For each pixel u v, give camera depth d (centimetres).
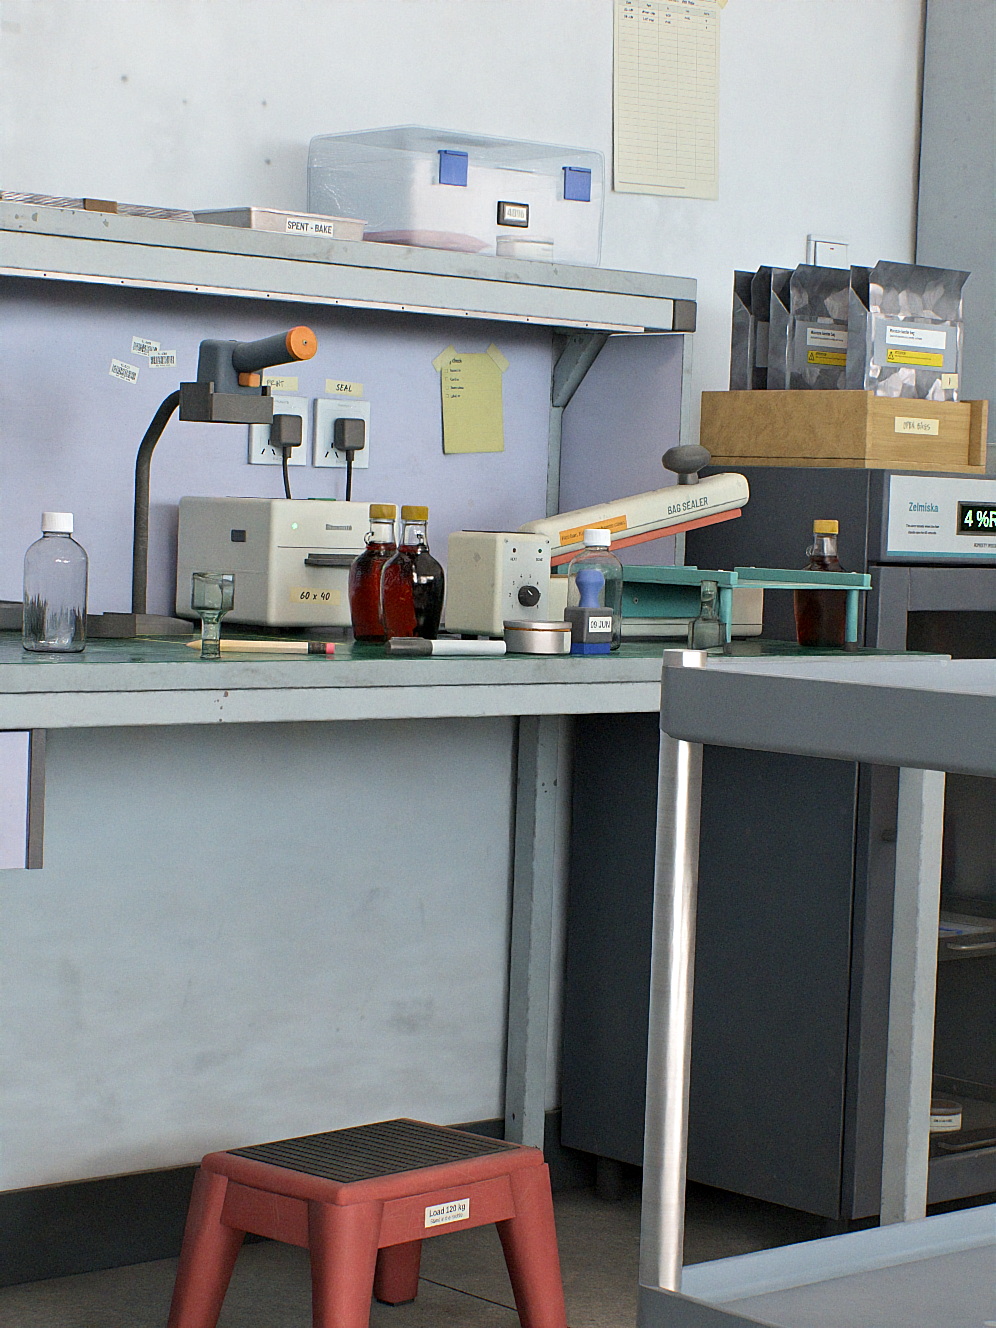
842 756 156.0
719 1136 391.0
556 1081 416.7
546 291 367.7
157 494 358.6
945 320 391.5
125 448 355.1
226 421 318.6
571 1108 412.3
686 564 394.6
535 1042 406.0
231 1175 326.1
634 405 391.1
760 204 432.7
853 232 446.4
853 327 382.1
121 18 357.3
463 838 402.2
